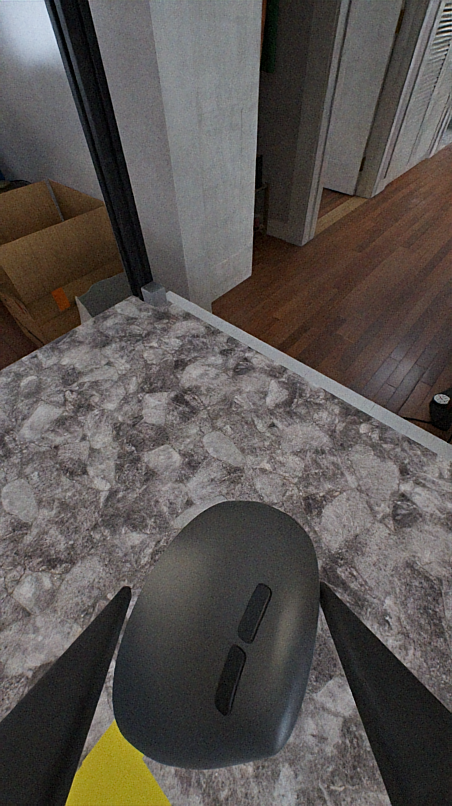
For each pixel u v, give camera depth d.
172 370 0.568
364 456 0.450
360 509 0.403
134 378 0.559
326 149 1.882
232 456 0.456
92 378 0.562
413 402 1.363
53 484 0.438
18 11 0.976
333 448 0.459
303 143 1.836
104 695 0.301
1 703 0.300
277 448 0.462
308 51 1.568
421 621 0.329
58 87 1.062
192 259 1.190
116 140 0.495
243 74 1.248
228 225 1.625
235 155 1.426
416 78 2.278
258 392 0.530
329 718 0.287
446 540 0.377
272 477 0.434
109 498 0.423
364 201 2.721
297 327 1.700
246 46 1.198
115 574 0.366
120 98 0.909
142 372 0.568
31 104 1.228
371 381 1.445
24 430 0.497
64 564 0.374
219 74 1.174
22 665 0.317
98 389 0.545
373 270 2.032
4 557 0.381
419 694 0.094
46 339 1.363
